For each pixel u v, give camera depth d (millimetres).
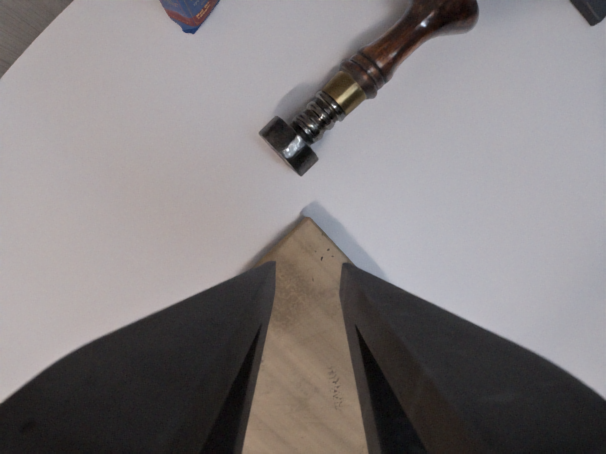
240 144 237
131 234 237
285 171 238
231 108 235
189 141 236
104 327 240
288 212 240
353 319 92
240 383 79
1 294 236
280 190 239
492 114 240
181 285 240
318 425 234
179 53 232
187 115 235
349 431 235
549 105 241
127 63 232
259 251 240
